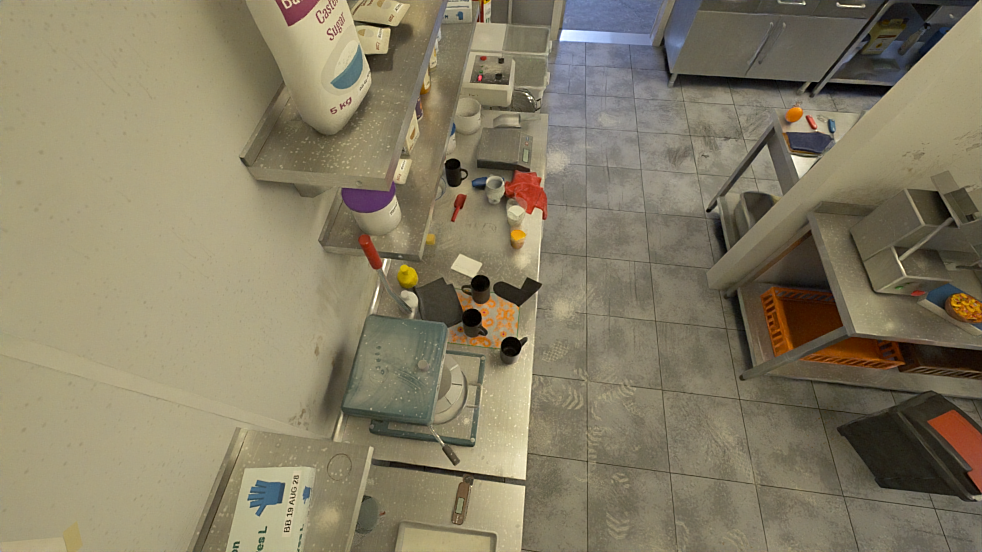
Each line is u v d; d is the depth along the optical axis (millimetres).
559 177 3230
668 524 2054
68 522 545
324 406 1314
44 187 478
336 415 1420
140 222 605
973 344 1578
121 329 592
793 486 2128
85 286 536
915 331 1608
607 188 3164
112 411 591
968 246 1575
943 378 2198
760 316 2396
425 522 1295
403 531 1302
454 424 1417
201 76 690
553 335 2568
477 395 1470
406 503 1342
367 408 1126
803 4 2980
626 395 2375
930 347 2279
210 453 805
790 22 3135
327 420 1348
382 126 876
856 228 1797
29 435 489
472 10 1792
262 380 957
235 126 782
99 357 564
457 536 1291
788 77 3516
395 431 1413
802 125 2202
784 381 2400
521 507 1331
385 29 1016
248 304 876
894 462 2008
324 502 827
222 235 777
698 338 2542
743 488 2127
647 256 2848
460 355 1541
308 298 1137
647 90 3743
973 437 1775
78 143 510
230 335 829
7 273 451
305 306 1124
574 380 2424
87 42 508
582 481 2157
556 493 2131
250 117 822
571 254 2867
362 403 1133
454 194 2002
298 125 882
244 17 777
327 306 1261
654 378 2422
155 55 602
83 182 520
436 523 1313
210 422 797
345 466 860
